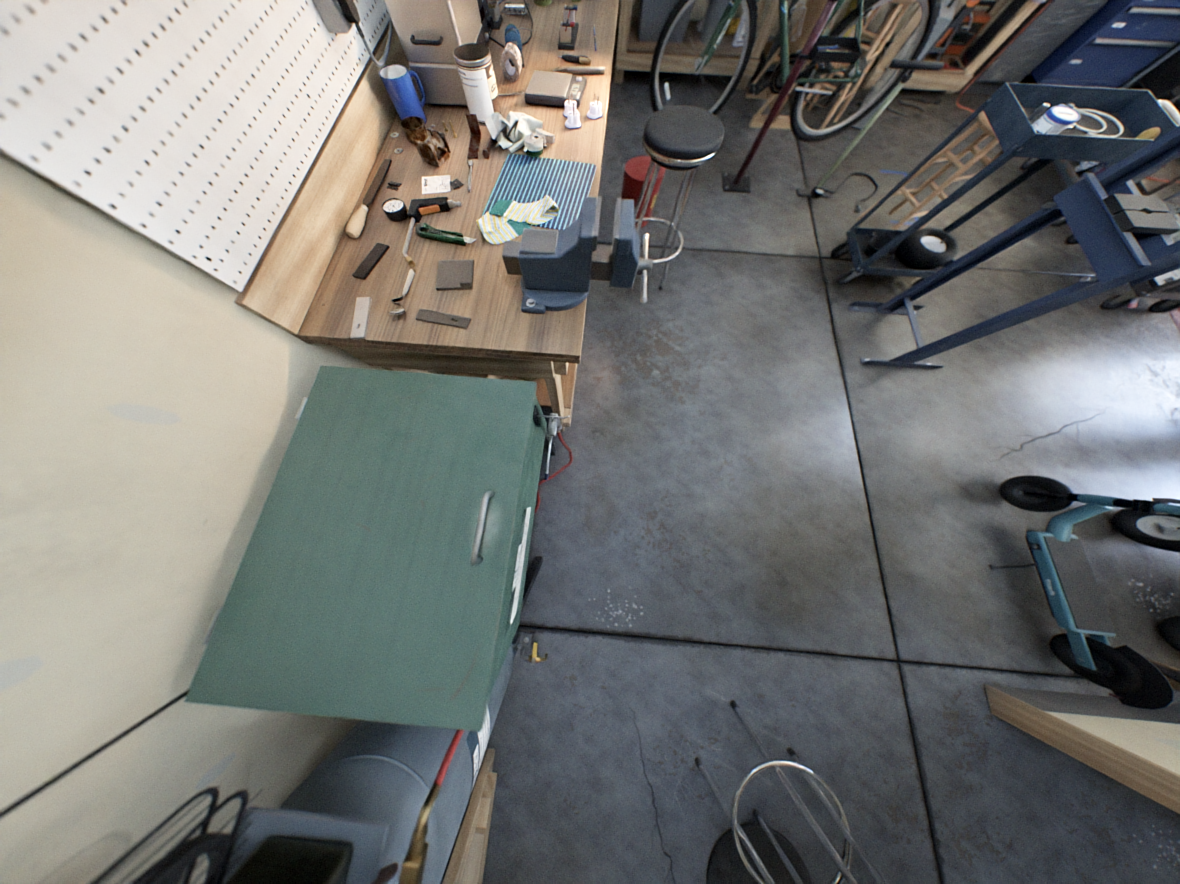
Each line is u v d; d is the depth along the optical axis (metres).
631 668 1.176
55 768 0.355
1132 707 1.094
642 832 1.031
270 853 0.366
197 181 0.412
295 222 0.553
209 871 0.376
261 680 0.421
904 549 1.315
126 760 0.414
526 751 1.097
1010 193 2.000
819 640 1.208
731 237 1.869
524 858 1.010
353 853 0.384
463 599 0.453
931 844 1.025
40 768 0.344
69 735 0.362
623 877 0.997
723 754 1.097
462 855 0.776
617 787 1.067
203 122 0.412
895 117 2.243
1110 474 1.421
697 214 1.928
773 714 1.134
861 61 1.601
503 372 0.726
